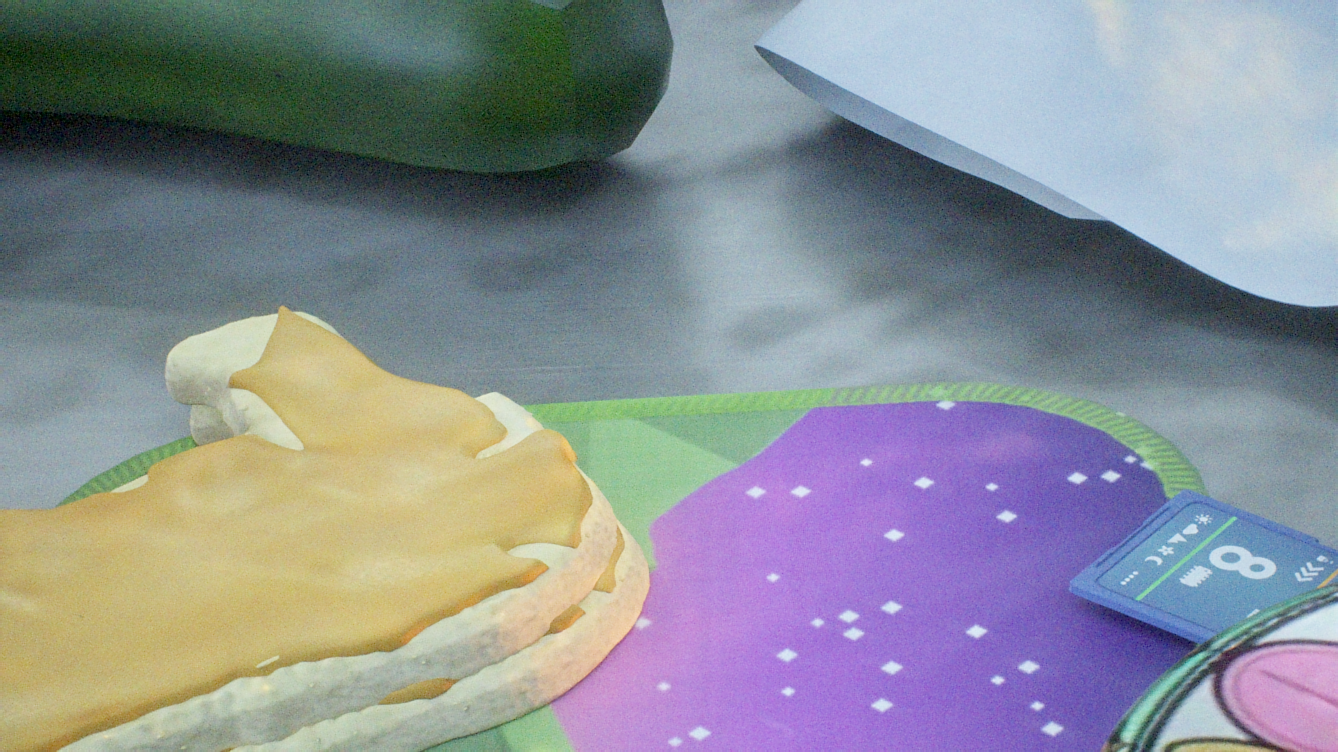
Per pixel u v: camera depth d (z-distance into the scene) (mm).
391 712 362
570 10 436
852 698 367
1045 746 358
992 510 393
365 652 360
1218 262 417
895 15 447
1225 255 418
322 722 360
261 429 396
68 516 382
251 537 376
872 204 454
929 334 428
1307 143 438
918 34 443
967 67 435
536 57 436
